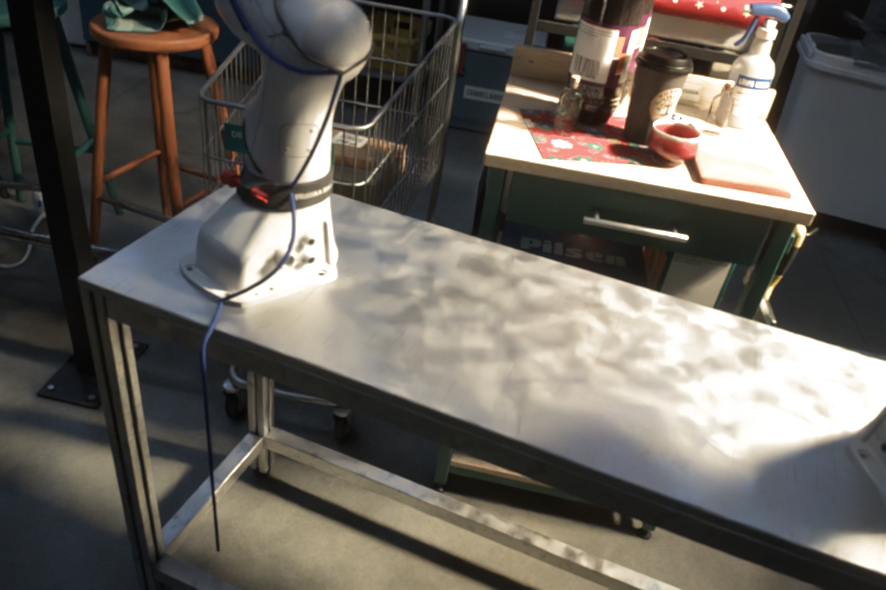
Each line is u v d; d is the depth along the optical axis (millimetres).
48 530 1494
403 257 1101
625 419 867
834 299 2647
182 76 3646
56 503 1550
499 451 839
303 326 935
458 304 1018
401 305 999
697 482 799
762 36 1344
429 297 1023
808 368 996
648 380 932
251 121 919
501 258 1134
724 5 1529
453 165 3189
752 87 1381
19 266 2212
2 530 1478
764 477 817
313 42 788
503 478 1645
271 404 1571
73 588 1398
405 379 876
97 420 1755
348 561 1526
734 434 869
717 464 825
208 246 963
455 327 973
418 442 1822
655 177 1192
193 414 1809
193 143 3044
